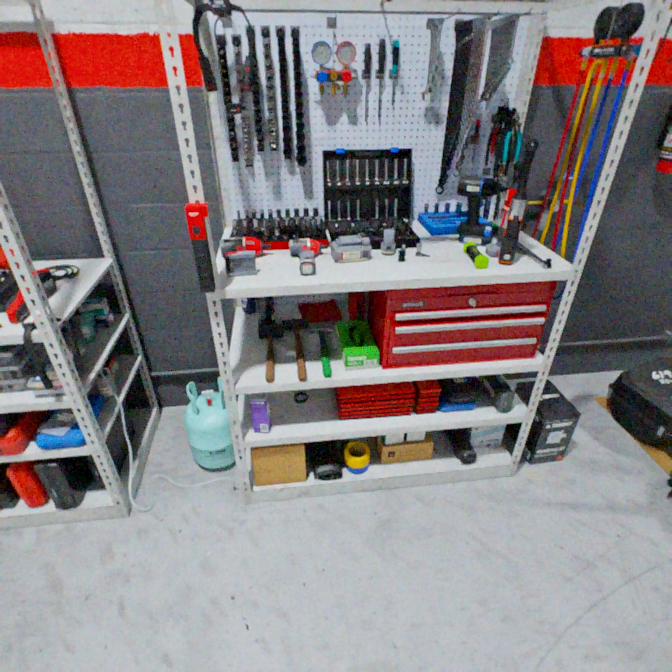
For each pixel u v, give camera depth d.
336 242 1.476
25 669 1.331
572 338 2.454
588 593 1.524
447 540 1.694
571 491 1.890
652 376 2.119
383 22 1.496
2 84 1.510
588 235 1.351
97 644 1.389
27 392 1.476
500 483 1.926
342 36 1.560
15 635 1.411
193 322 2.099
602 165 1.936
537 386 1.674
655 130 1.882
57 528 1.737
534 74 1.705
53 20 1.436
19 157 1.635
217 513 1.796
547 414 1.873
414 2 1.472
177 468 1.997
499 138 1.642
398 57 1.535
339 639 1.401
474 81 1.428
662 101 1.821
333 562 1.619
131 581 1.559
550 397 1.969
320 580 1.562
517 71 1.630
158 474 1.967
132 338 2.023
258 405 1.601
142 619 1.452
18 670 1.329
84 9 1.431
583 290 2.287
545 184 1.950
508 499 1.855
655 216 2.106
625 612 1.471
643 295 2.354
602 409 2.342
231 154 1.613
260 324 1.813
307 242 1.493
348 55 1.480
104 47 1.491
